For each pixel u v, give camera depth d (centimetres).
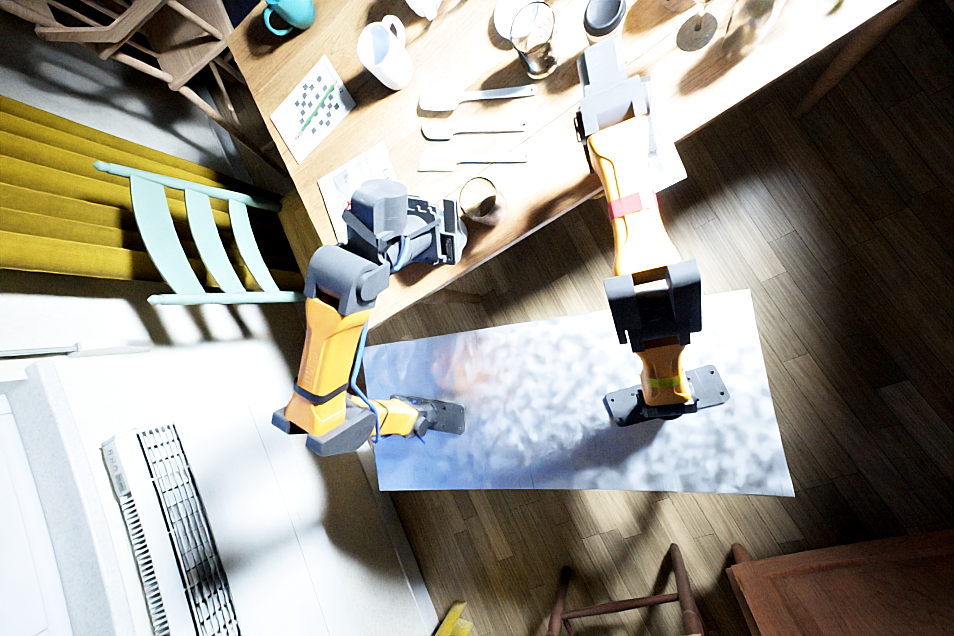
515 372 93.5
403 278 98.9
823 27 71.6
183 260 115.7
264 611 116.8
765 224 137.4
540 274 162.3
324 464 166.5
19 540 99.9
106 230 119.5
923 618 91.9
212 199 156.8
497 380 95.1
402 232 54.1
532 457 92.5
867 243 129.7
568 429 89.6
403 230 54.2
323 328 51.7
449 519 177.8
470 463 97.7
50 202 113.4
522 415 93.1
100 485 108.9
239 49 114.4
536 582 165.2
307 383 54.7
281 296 132.0
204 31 144.4
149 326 136.1
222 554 114.2
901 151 127.6
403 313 184.2
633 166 48.2
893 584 100.6
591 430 88.0
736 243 140.0
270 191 209.1
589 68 55.8
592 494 157.0
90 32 126.8
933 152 125.7
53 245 107.4
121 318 130.8
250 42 113.1
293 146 108.9
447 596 178.7
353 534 163.2
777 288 136.5
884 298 128.7
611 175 49.2
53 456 105.3
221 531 116.3
